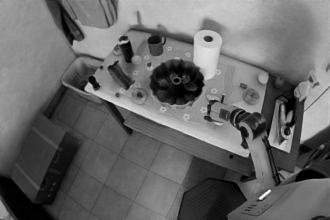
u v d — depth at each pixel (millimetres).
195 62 909
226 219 1051
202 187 1271
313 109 1043
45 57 1515
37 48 1369
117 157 1643
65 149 1484
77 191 1514
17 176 1256
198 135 865
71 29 1362
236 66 1012
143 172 1580
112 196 1497
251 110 898
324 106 956
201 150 1370
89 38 1511
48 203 1375
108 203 1471
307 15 574
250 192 1451
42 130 1439
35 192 1202
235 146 832
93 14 1090
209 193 1250
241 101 922
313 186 219
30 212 1144
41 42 1386
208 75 952
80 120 1812
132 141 1699
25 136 1554
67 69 1728
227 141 844
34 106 1588
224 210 1189
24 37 1166
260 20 744
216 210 1195
